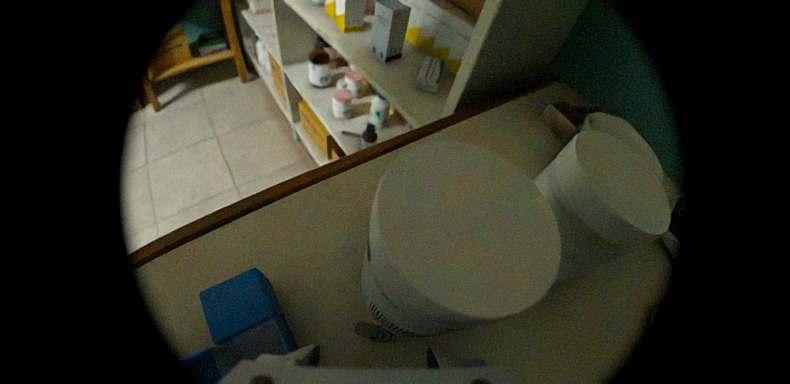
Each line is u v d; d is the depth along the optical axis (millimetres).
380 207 91
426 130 296
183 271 161
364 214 218
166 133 1252
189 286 157
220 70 1639
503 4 252
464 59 319
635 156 152
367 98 992
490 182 109
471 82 339
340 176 235
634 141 275
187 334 139
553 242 98
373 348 162
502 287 83
